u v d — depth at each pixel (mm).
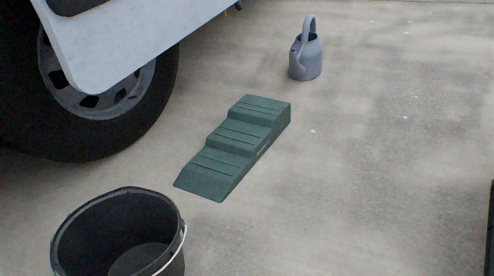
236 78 1568
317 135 1201
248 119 1165
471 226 876
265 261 835
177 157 1161
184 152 1179
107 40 726
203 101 1432
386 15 2037
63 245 705
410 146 1123
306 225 908
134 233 864
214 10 1097
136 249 884
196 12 1003
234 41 1903
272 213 947
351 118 1266
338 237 873
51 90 880
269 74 1576
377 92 1392
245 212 956
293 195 992
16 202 1051
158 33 875
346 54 1679
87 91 727
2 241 942
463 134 1153
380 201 954
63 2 589
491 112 1236
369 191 985
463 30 1791
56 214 1002
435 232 868
